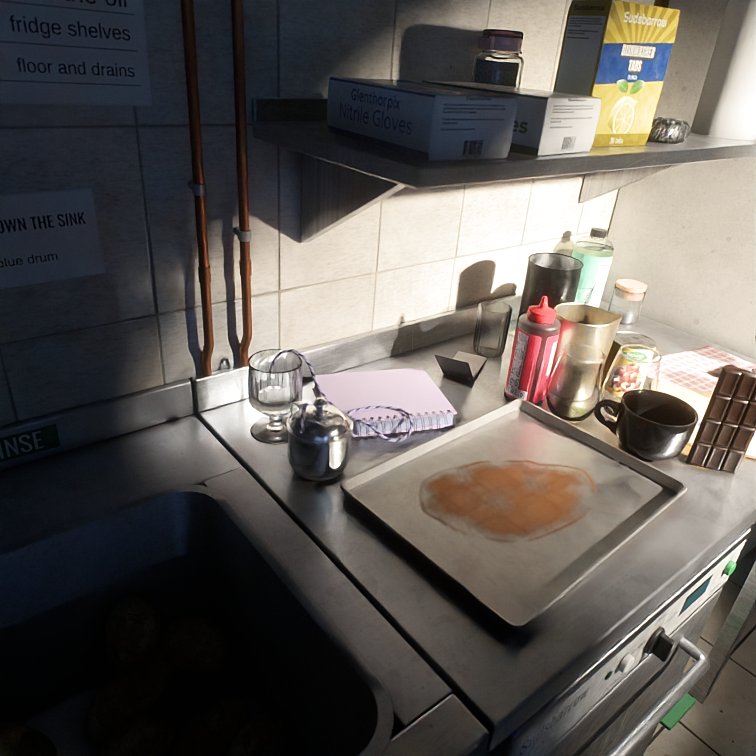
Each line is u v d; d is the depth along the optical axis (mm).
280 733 747
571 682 697
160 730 723
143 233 827
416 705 574
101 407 875
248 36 804
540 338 1008
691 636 1015
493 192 1219
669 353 1315
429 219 1142
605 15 779
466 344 1283
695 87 1297
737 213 1294
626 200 1476
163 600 871
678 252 1411
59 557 742
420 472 883
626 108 864
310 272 1025
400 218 1098
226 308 955
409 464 898
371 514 777
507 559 744
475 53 1047
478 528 788
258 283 971
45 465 841
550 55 1159
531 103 734
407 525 784
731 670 1688
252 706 847
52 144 719
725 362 1293
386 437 934
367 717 599
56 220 749
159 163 802
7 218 716
